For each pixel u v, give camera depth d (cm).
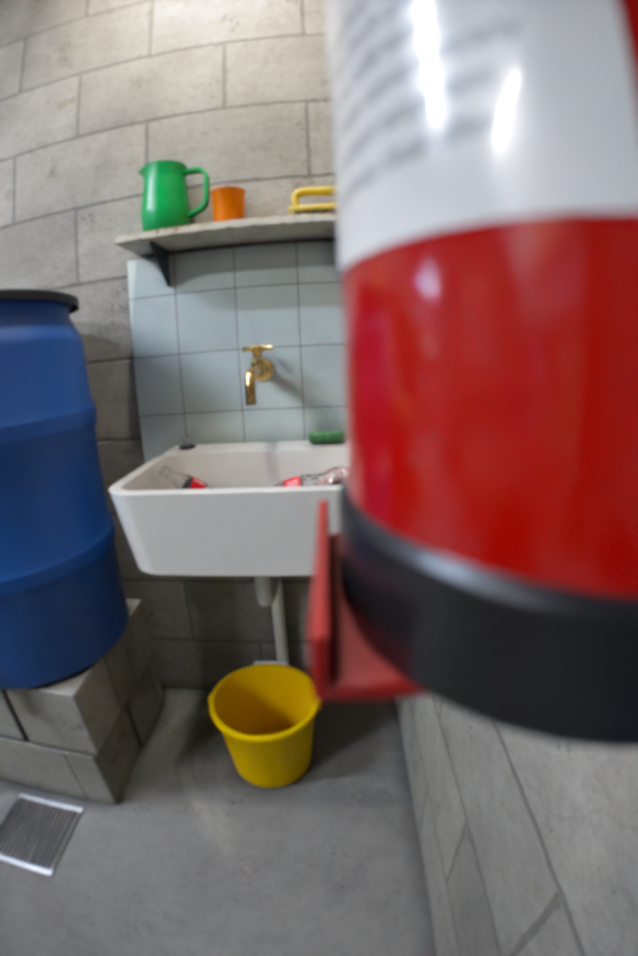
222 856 75.9
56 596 77.1
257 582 92.6
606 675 6.2
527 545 6.9
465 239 6.4
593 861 20.3
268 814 87.4
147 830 80.9
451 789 57.1
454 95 5.7
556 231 5.4
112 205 94.0
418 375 7.9
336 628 11.4
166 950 53.5
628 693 6.1
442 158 6.2
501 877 34.1
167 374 104.7
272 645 125.7
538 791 30.3
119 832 79.3
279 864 74.4
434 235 6.8
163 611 123.8
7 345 64.7
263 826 84.1
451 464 7.6
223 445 105.7
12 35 77.9
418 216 7.0
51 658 77.2
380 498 9.7
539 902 25.5
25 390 68.6
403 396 8.3
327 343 101.9
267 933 58.8
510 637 7.1
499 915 32.4
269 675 110.8
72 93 84.8
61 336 75.8
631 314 5.1
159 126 88.4
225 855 76.2
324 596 10.4
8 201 93.0
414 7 5.5
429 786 72.0
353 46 7.3
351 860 74.9
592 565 6.3
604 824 20.3
